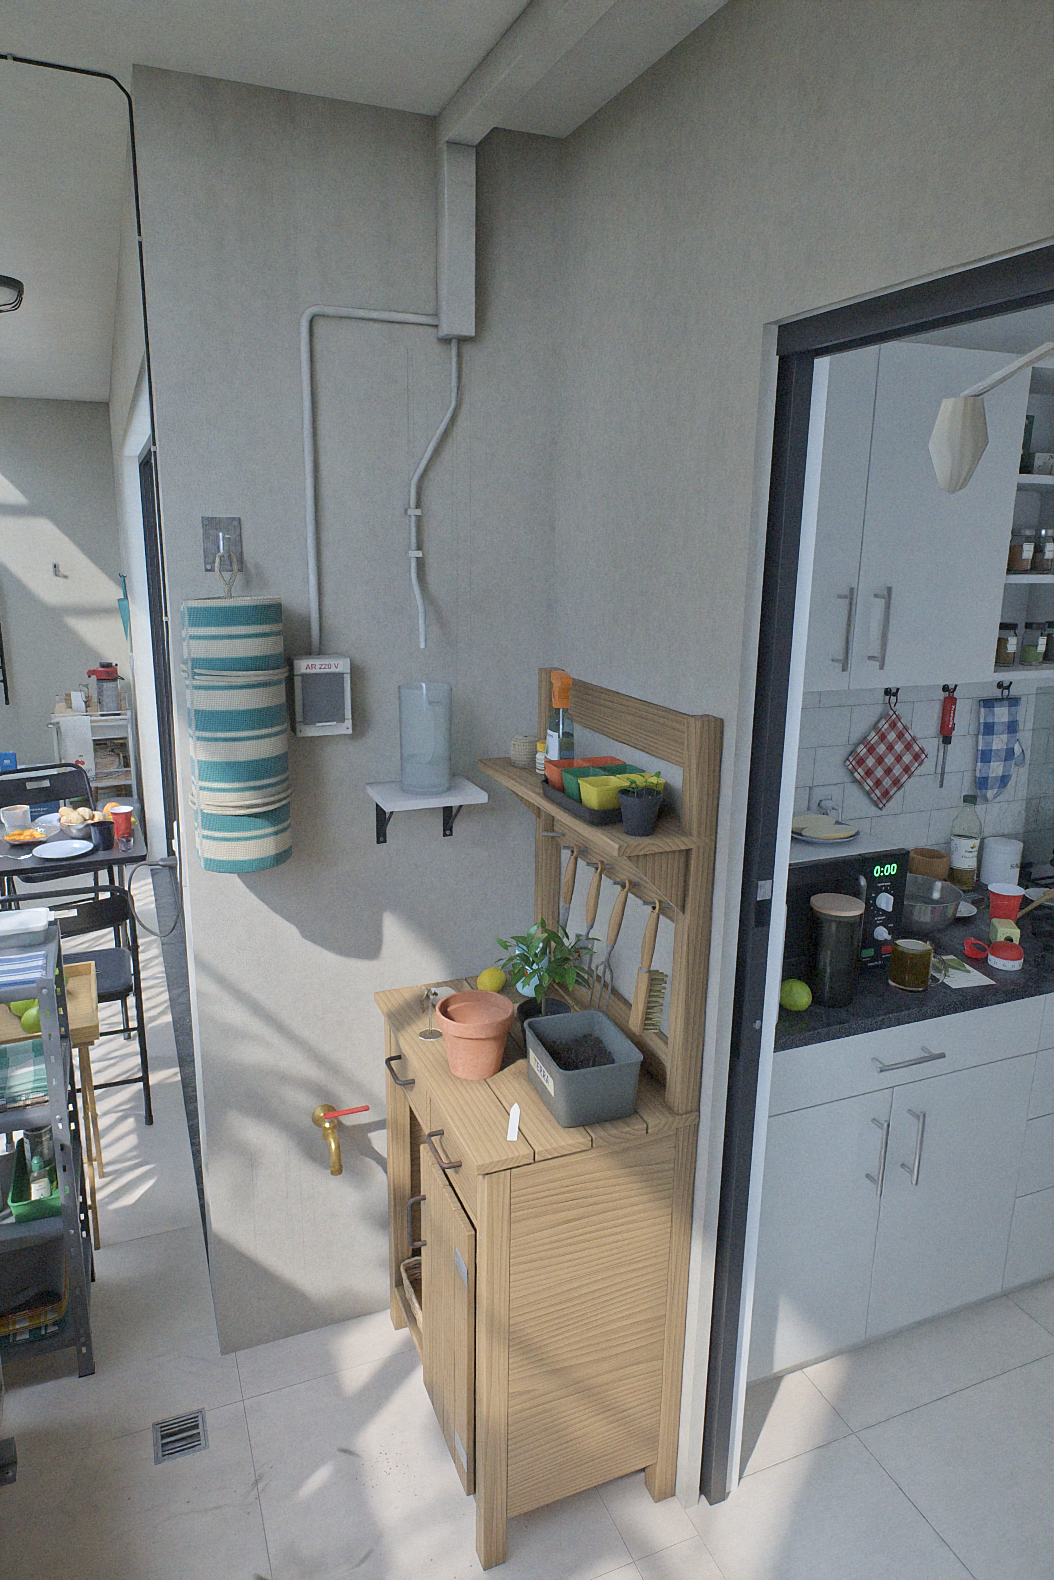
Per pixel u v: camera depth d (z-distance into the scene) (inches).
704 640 63.37
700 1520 74.30
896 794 103.25
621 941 77.46
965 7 41.47
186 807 76.57
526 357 78.67
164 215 67.19
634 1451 73.36
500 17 58.20
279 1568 70.44
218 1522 73.64
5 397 233.14
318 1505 75.03
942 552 82.10
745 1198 68.96
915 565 81.35
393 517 77.56
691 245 61.29
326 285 71.98
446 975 88.42
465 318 73.98
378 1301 93.50
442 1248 71.57
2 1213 84.05
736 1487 76.79
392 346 74.66
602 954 80.79
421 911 86.09
